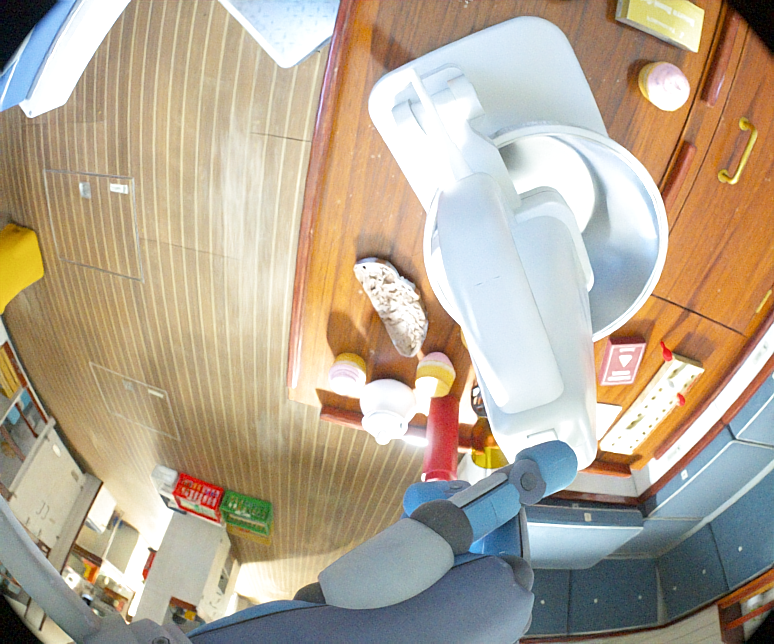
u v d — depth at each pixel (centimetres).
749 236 45.8
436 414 70.5
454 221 19.1
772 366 101.7
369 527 278.3
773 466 123.6
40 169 127.9
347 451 217.7
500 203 19.7
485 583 8.6
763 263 47.7
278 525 302.1
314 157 47.3
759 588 96.1
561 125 28.3
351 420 78.1
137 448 263.9
